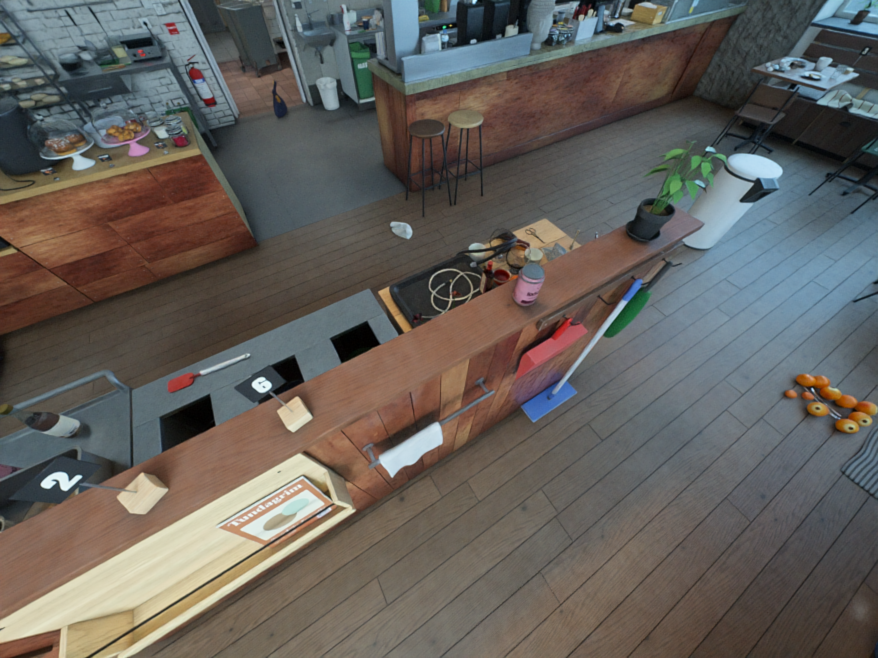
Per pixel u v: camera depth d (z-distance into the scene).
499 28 2.963
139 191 2.148
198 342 2.293
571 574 1.491
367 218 3.126
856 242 2.811
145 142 2.189
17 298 2.217
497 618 1.405
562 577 1.485
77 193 1.994
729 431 1.866
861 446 1.805
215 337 2.317
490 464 1.782
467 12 2.736
